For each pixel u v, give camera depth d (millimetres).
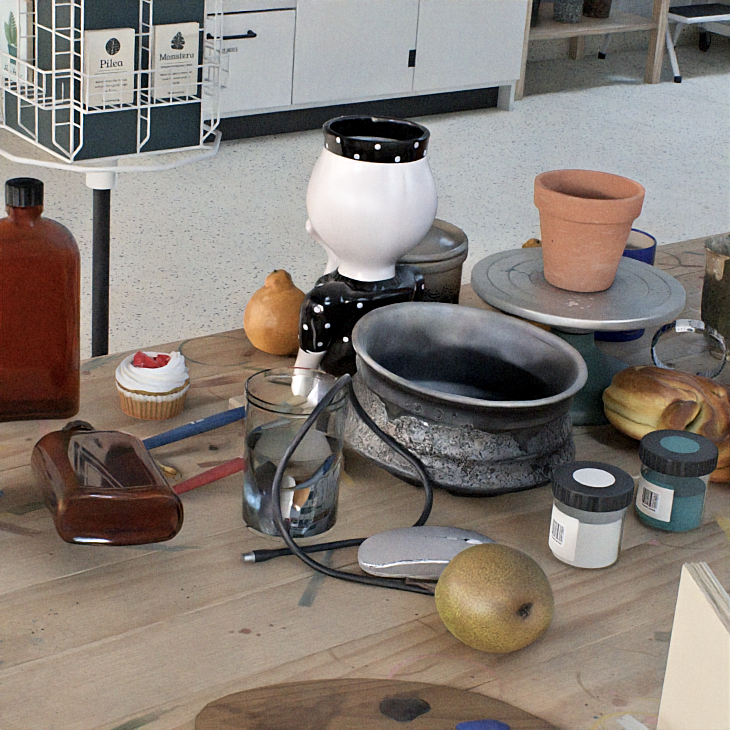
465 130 5537
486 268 1647
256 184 4844
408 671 1200
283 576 1310
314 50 5218
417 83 5501
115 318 3843
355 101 5403
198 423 1505
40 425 1525
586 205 1551
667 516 1408
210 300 3985
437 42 5492
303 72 5221
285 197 4750
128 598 1265
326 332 1535
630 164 5298
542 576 1205
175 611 1253
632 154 5406
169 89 3011
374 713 1143
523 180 5059
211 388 1624
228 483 1446
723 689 994
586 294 1599
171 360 1549
